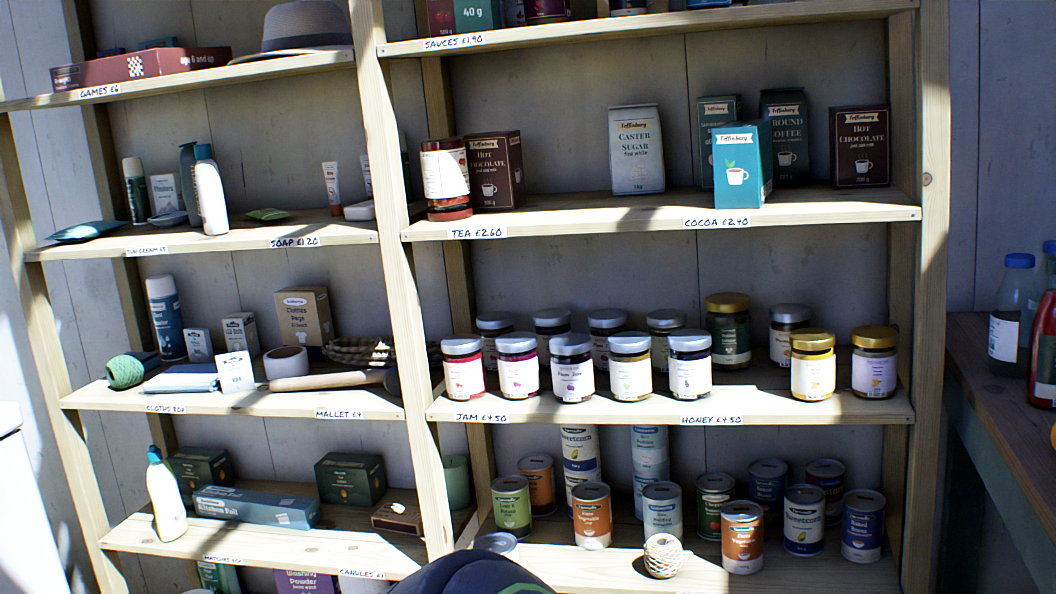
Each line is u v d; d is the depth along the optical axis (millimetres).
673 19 1163
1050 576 828
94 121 1777
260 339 1875
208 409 1554
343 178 1716
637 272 1618
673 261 1595
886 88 1407
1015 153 1390
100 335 1995
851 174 1343
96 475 2131
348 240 1382
